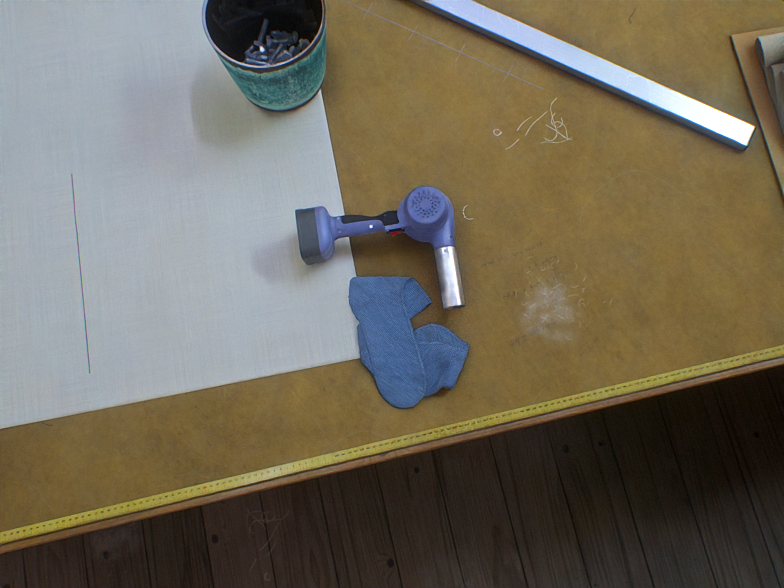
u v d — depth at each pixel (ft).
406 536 5.999
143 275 3.766
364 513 6.046
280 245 3.800
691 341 3.665
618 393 3.602
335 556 5.964
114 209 3.849
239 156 3.927
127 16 4.145
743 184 3.872
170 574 5.938
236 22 3.801
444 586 5.902
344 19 4.135
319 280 3.752
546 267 3.765
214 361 3.652
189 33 4.112
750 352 3.649
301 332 3.686
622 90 3.950
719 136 3.898
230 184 3.883
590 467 6.125
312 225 3.566
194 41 4.099
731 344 3.660
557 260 3.774
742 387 6.283
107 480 3.516
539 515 6.033
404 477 6.115
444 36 4.104
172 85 4.035
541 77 4.036
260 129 3.966
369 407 3.594
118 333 3.690
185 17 4.141
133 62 4.070
